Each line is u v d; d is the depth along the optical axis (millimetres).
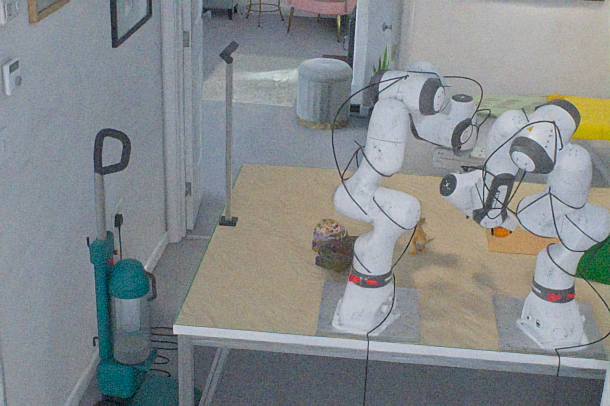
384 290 2823
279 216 3516
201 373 3848
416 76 2725
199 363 3911
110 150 3834
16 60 2787
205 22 9000
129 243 4219
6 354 2950
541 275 2777
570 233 2691
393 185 3816
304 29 8898
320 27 8987
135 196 4254
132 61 4039
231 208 3434
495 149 2611
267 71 7624
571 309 2768
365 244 2779
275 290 3022
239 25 8945
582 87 4345
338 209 2790
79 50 3380
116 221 3937
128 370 3423
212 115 6650
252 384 3793
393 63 4528
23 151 2954
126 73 3967
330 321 2837
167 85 4547
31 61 2959
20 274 3010
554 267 2743
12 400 3028
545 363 2750
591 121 3960
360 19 6589
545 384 3866
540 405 3736
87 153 3557
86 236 3623
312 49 8283
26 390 3141
